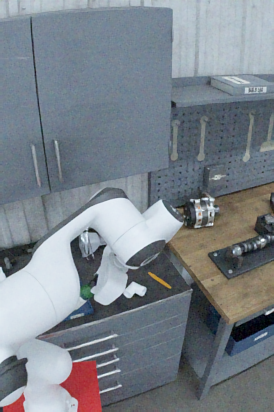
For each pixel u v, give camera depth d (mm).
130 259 691
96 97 1050
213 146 1690
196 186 1784
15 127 996
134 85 1077
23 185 1109
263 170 1931
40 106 994
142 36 995
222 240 1601
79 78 995
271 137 1819
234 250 1400
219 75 1486
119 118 1120
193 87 1431
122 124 1136
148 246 687
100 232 720
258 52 1546
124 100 1092
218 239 1608
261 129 1758
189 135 1663
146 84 1091
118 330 1310
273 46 1566
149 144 1219
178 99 1273
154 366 1603
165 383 1781
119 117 1118
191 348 1865
